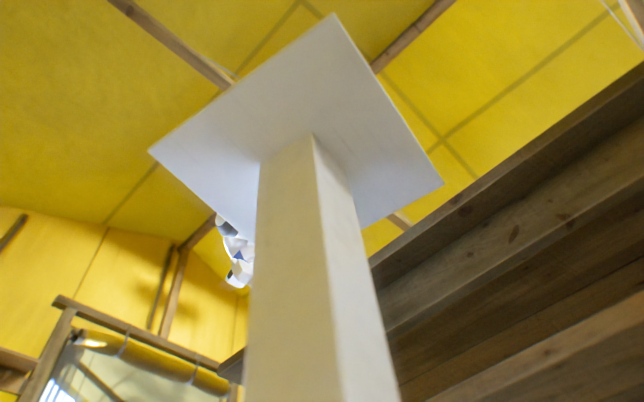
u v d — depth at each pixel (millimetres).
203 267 4296
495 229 751
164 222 3973
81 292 3175
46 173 3041
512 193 747
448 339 1005
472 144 3344
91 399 5859
